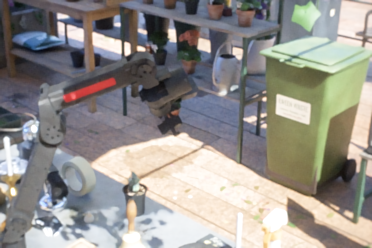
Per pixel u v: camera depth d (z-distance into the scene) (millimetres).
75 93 1362
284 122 3448
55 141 1382
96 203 1779
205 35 6541
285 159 3540
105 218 1706
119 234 1635
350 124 3529
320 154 3370
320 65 3164
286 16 5680
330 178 3582
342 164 3647
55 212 1732
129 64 1355
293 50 3356
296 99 3331
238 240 1257
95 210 1744
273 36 4184
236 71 3803
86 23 4350
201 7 4167
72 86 1355
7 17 5133
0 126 2368
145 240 1611
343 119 3430
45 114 1351
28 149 1994
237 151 3868
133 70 1360
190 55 4095
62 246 1584
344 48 3400
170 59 4458
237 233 1250
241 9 3604
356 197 3218
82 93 1365
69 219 1700
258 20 3855
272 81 3406
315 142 3342
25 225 1462
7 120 2513
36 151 1401
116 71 1359
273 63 3356
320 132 3301
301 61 3223
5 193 1609
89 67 4482
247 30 3630
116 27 5337
